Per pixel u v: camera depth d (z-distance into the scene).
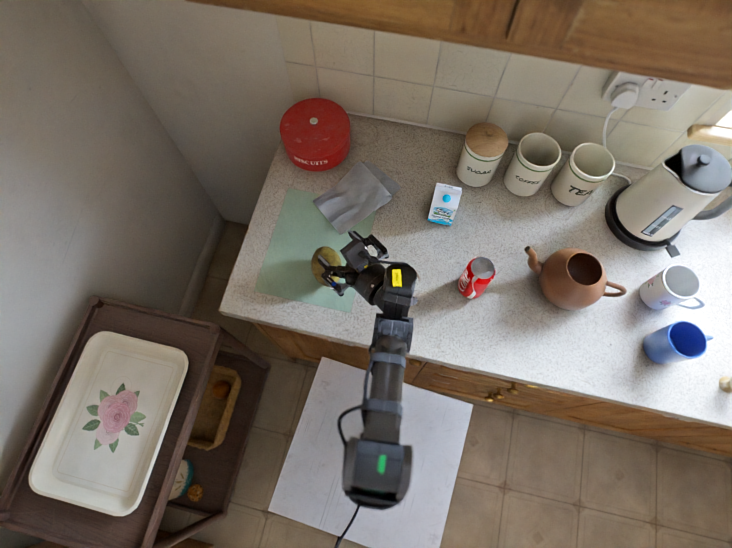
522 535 1.630
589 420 1.551
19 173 0.972
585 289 0.890
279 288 1.008
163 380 1.133
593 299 0.908
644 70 0.561
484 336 0.966
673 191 0.876
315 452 0.932
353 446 0.529
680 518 1.643
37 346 1.128
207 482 1.586
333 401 0.968
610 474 1.699
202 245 1.928
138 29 1.078
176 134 1.490
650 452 1.725
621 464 1.711
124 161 1.307
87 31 1.069
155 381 1.132
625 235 1.029
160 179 1.509
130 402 1.114
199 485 1.575
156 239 1.565
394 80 1.041
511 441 1.745
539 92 0.974
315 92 1.139
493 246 1.041
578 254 0.978
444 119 1.125
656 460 1.715
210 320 1.927
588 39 0.518
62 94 1.038
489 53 0.911
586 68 0.890
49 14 0.959
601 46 0.522
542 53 0.573
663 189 0.893
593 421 1.550
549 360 0.947
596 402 1.184
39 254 1.073
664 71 0.555
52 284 1.134
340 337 0.968
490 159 0.987
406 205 1.080
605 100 0.952
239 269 1.026
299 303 0.996
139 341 1.142
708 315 0.978
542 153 1.048
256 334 1.904
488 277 0.889
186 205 1.720
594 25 0.500
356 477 0.517
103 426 1.094
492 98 1.023
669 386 0.925
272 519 1.656
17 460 1.140
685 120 0.951
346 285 0.868
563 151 1.129
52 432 1.070
